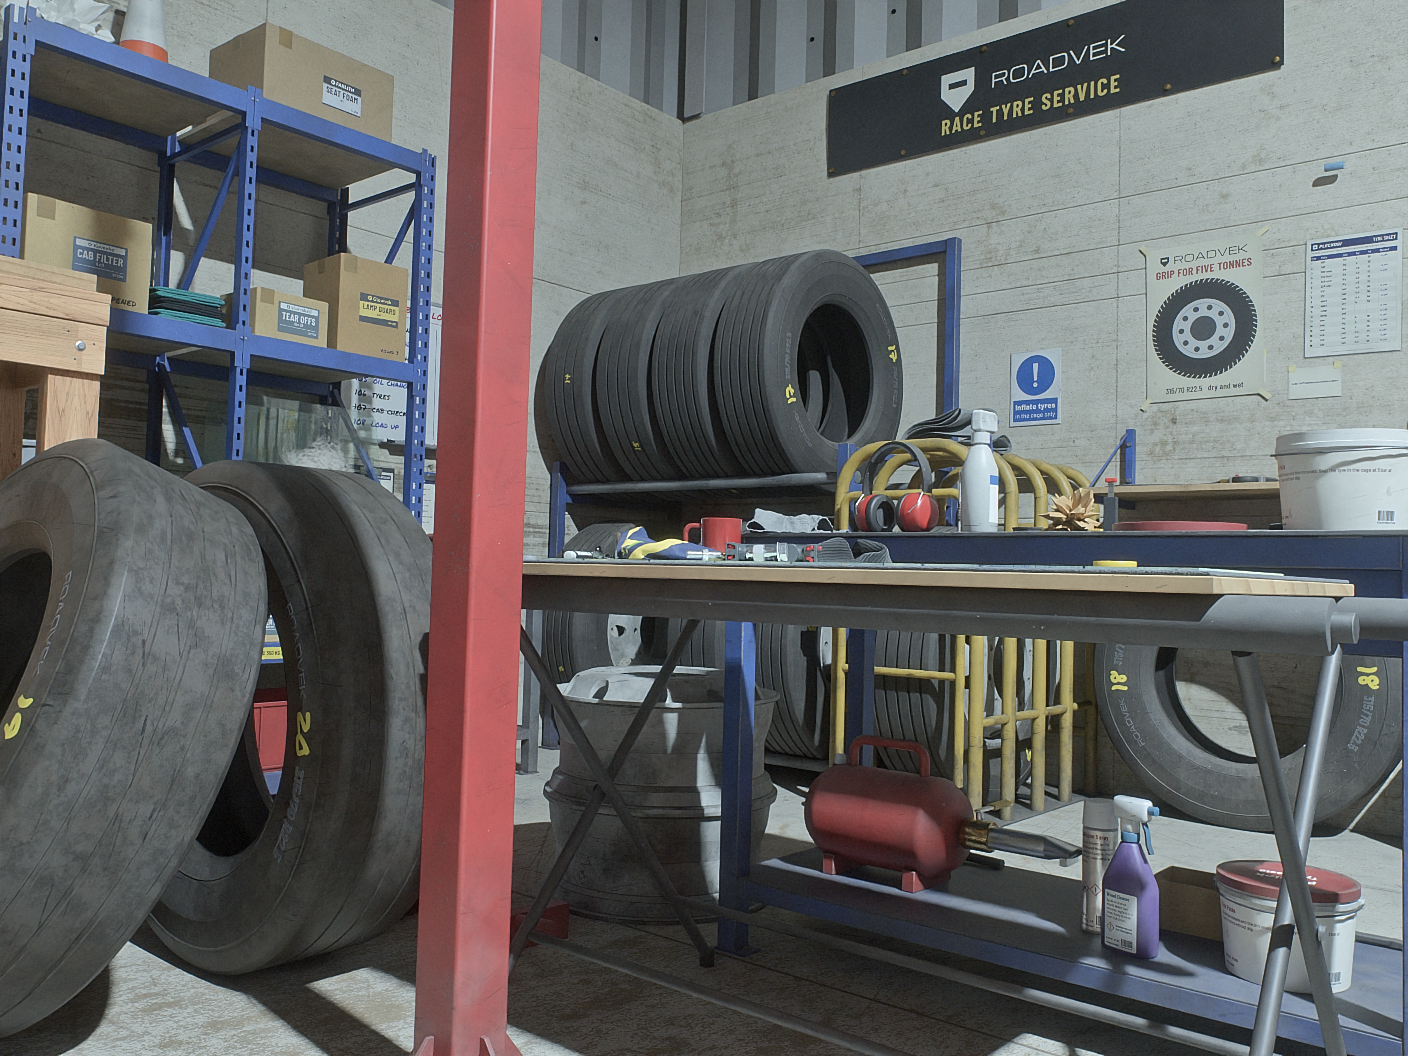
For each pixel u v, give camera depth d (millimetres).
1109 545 1987
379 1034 1987
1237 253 4266
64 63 3368
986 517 2192
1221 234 4313
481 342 1685
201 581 1872
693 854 2701
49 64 3378
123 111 3716
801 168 5603
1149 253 4477
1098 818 2154
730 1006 1740
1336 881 1927
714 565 1625
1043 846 2270
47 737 1626
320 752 1994
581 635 4975
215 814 2697
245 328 3558
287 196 4378
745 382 4435
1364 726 3633
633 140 5834
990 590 1386
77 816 1651
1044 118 4781
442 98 4934
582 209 5557
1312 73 4142
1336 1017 1467
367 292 3941
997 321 4885
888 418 4998
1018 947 2055
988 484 2195
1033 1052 1986
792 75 5778
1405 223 3925
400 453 4756
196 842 2361
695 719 2701
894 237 5240
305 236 4437
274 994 2159
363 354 3927
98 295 2654
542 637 5088
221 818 2697
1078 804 4261
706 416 4613
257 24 4293
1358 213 4019
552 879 2091
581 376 5016
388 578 2135
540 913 2062
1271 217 4204
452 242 1737
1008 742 3902
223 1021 2025
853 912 2277
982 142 4979
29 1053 1872
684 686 2751
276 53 3771
